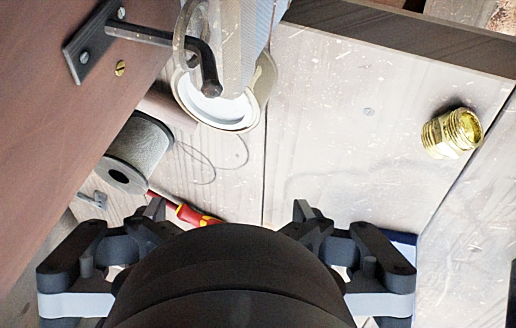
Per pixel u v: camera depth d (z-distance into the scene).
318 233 0.212
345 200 0.543
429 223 0.522
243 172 0.576
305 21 0.381
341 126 0.449
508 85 0.350
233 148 0.544
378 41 0.368
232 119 0.432
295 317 0.092
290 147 0.503
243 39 0.275
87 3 0.235
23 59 0.206
